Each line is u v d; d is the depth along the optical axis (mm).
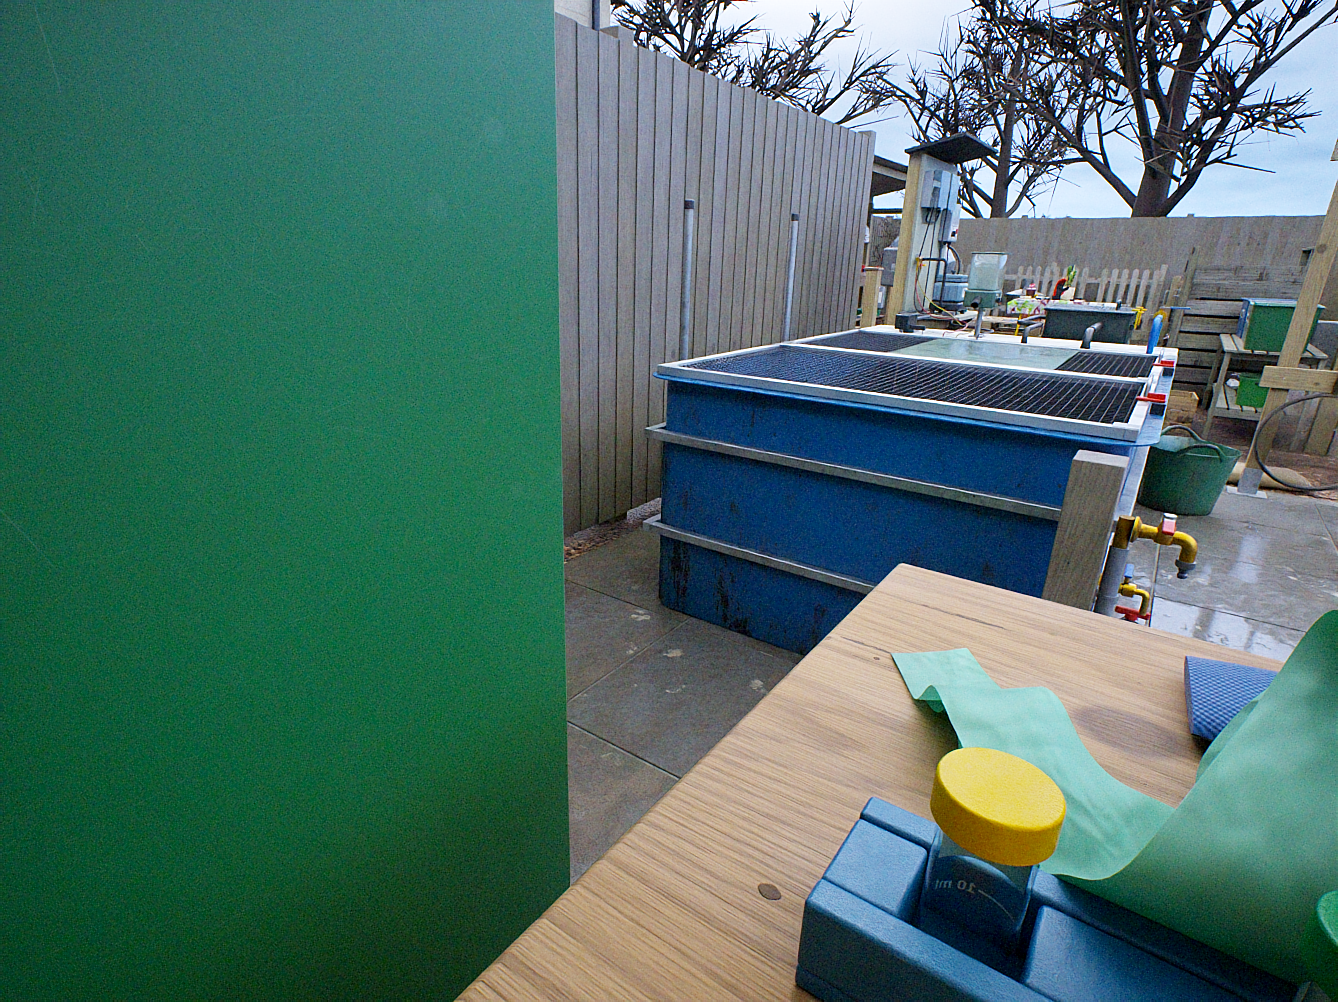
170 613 286
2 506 236
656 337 3016
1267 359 4584
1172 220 10742
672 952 227
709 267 3230
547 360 428
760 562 2057
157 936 310
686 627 2236
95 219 240
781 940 232
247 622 313
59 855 272
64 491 249
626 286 2787
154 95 246
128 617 274
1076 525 1410
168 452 273
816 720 344
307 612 335
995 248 12216
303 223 295
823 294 4289
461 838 457
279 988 368
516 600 452
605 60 2434
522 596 456
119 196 244
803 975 214
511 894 514
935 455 1719
